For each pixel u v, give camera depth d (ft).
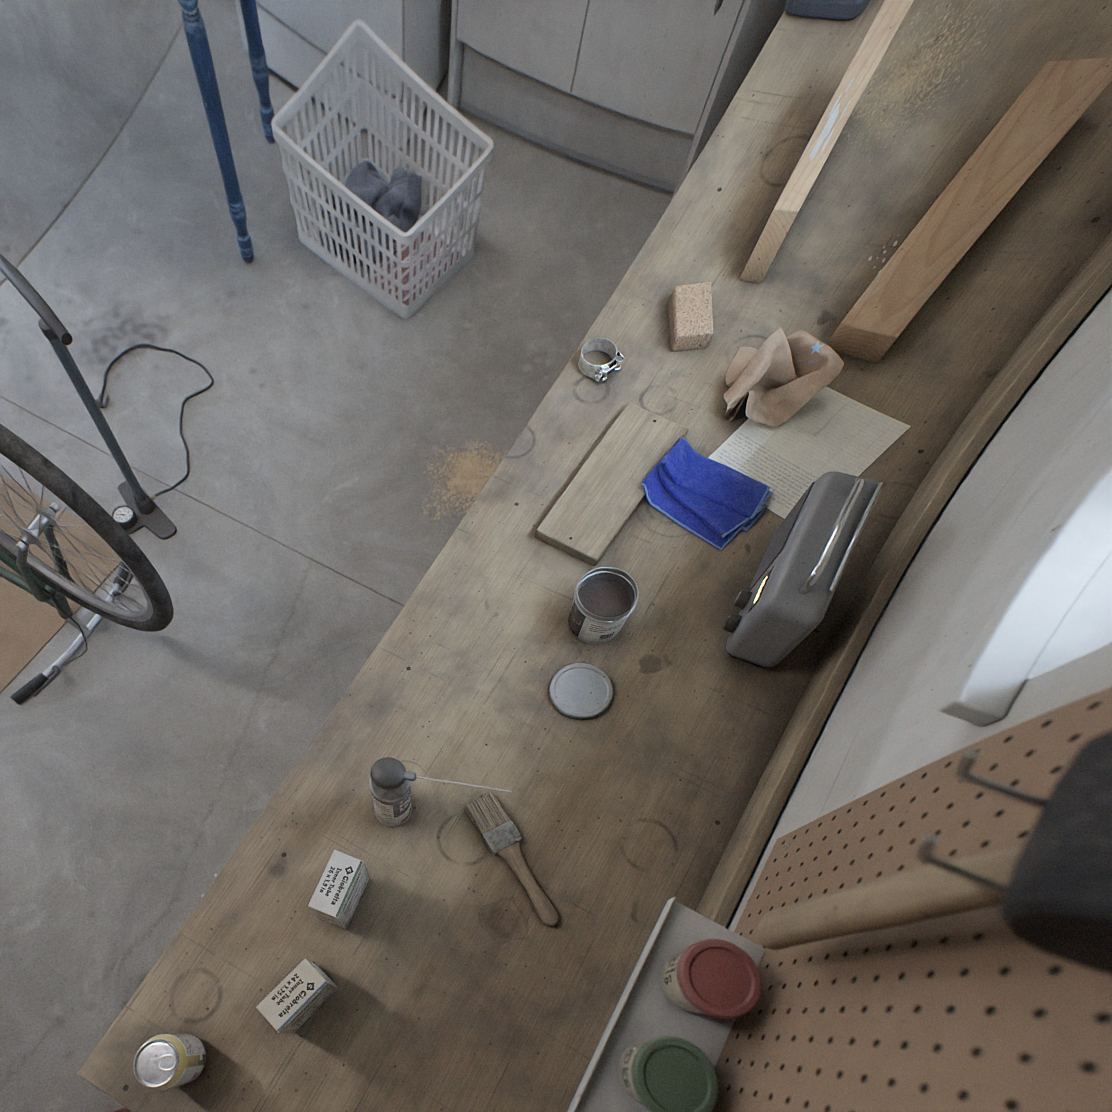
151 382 8.428
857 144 4.739
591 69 8.522
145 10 9.939
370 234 8.097
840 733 3.076
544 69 8.712
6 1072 6.010
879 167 4.680
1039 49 4.741
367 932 3.343
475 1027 3.191
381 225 7.855
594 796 3.528
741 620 3.545
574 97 8.901
